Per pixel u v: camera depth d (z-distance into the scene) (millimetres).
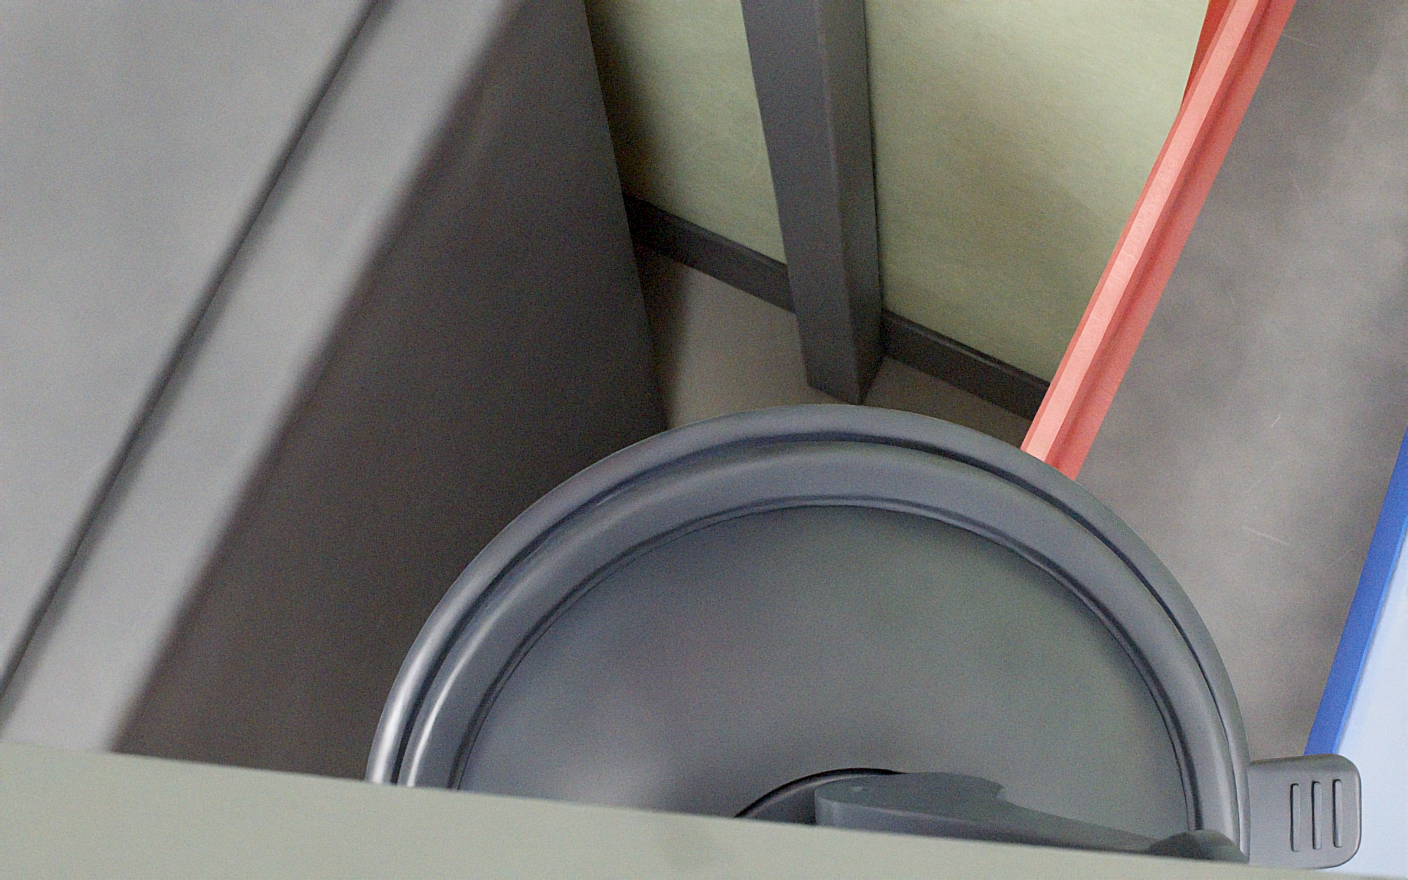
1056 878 63
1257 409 385
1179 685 153
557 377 898
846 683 140
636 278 979
